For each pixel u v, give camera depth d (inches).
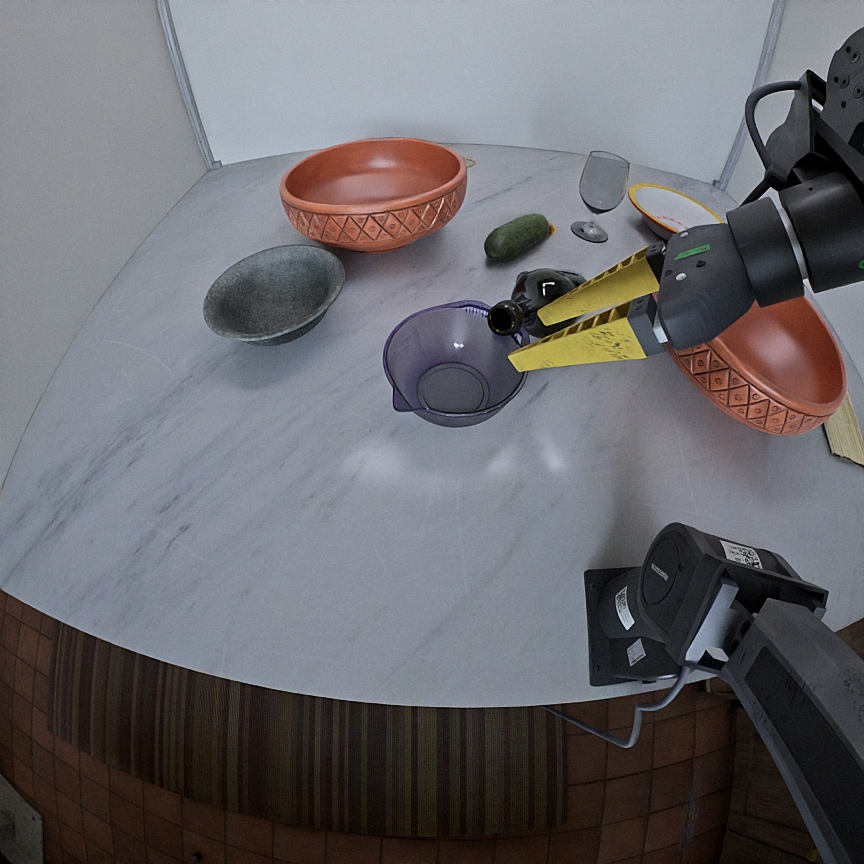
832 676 2.49
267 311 18.74
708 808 25.54
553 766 32.52
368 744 34.98
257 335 14.92
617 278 9.85
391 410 15.72
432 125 29.78
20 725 29.65
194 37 20.01
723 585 5.12
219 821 28.63
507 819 29.52
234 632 11.40
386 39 22.64
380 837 29.02
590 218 23.58
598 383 16.13
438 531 13.14
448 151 20.07
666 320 6.53
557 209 24.11
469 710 36.75
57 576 12.02
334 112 28.66
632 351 7.81
